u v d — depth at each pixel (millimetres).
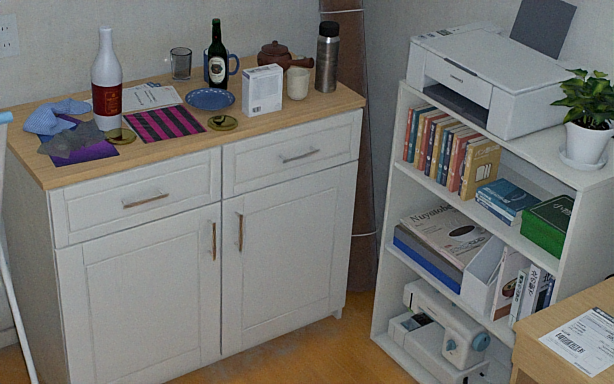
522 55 2424
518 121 2286
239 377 2894
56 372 2663
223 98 2662
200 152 2453
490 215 2492
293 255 2857
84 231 2351
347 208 2901
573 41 2448
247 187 2610
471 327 2788
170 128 2494
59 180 2245
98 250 2405
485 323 2567
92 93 2420
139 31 2713
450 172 2576
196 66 2889
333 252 2962
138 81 2745
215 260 2670
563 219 2354
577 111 2168
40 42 2548
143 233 2467
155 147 2403
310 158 2703
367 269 3227
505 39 2522
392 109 3186
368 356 3014
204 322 2764
